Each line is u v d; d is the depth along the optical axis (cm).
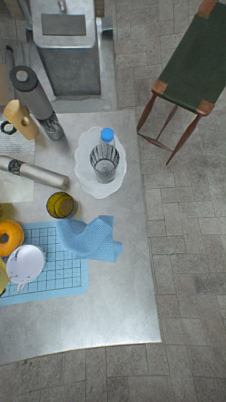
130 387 92.3
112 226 47.1
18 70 34.7
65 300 43.5
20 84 34.1
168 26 138.5
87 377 92.9
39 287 43.8
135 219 47.8
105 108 118.6
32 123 49.1
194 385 92.8
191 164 116.5
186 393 92.3
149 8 141.4
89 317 42.8
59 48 94.3
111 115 54.7
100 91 122.7
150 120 123.5
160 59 133.5
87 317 42.8
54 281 44.1
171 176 114.7
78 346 41.7
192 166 116.2
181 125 122.6
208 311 98.6
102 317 42.8
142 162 116.9
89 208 48.4
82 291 43.6
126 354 94.5
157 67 132.2
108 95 122.8
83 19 96.3
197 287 100.8
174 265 103.0
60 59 99.2
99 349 94.8
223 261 103.8
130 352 94.6
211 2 79.6
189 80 78.0
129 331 42.4
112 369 93.4
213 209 110.1
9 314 43.0
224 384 93.3
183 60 77.9
